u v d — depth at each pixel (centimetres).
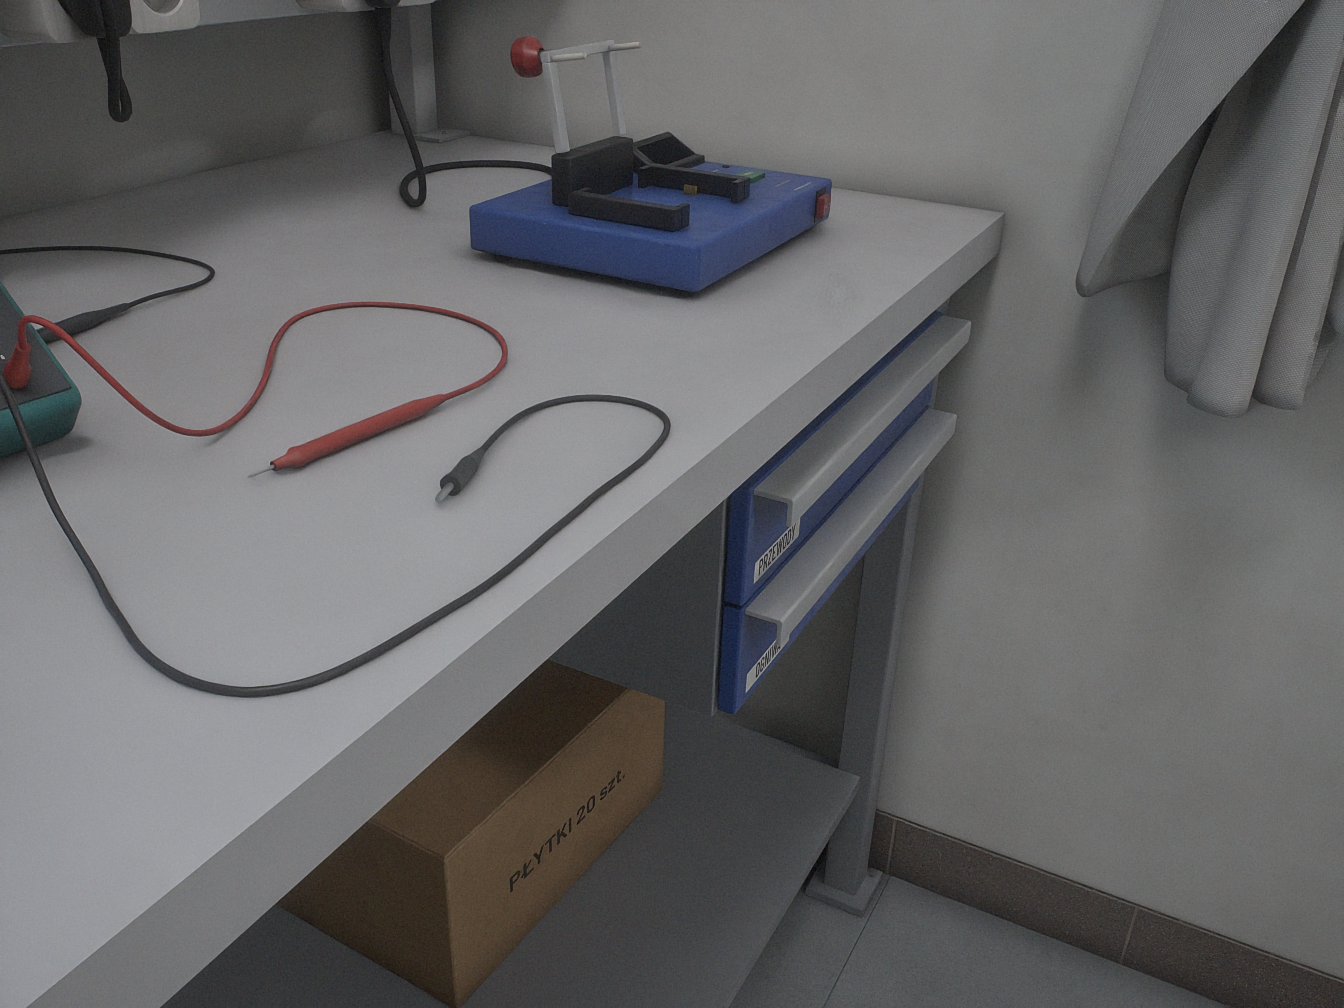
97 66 111.7
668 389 74.8
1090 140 112.9
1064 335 121.4
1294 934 136.4
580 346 81.1
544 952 122.0
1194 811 136.2
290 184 119.7
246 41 126.0
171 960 38.1
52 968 34.6
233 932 40.5
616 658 94.9
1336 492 115.1
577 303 89.2
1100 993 145.3
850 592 146.6
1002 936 152.7
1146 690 133.0
